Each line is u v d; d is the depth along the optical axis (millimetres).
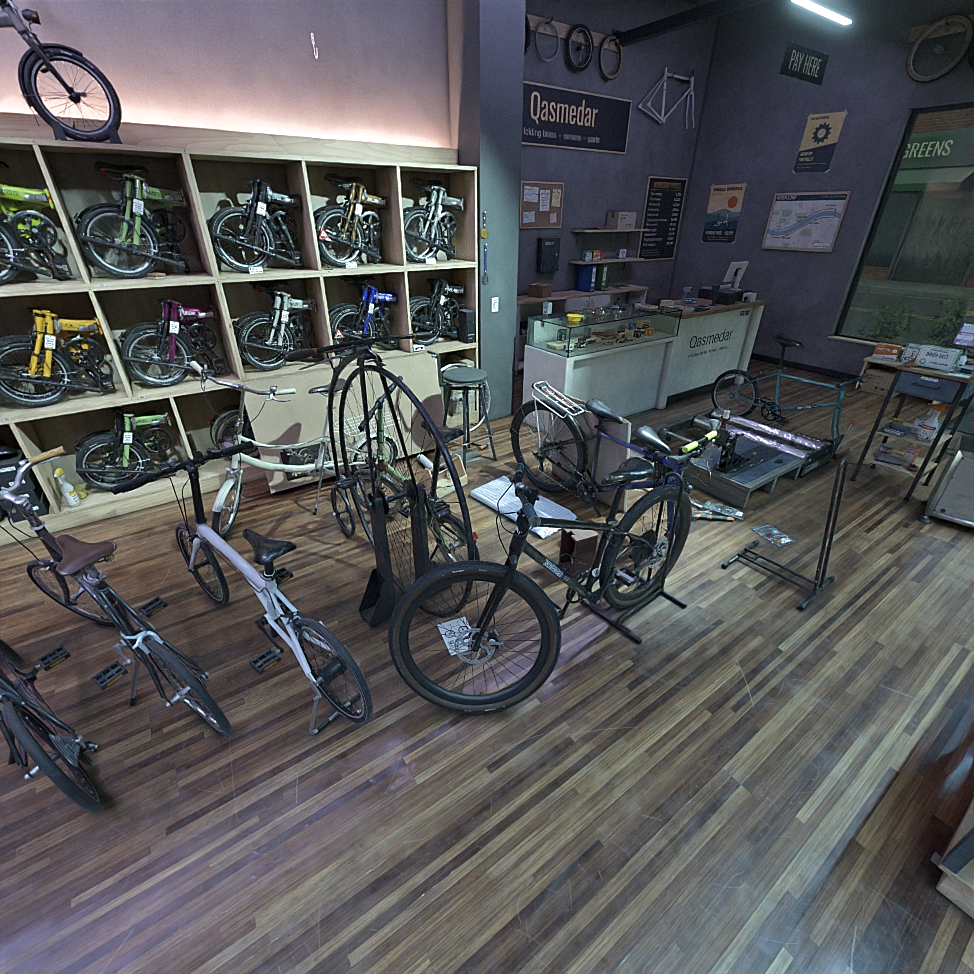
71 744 1601
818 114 5532
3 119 2479
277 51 3080
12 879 1493
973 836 1329
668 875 1509
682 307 4839
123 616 1868
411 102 3636
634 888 1480
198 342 3465
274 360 3669
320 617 2463
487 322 4313
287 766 1801
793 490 3618
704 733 1923
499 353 4529
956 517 3135
